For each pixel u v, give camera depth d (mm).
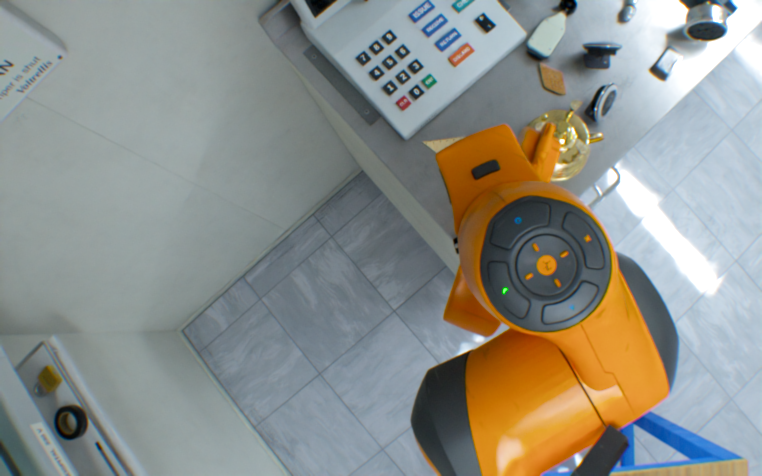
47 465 701
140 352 1473
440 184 815
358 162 1562
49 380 929
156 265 1299
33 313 1048
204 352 1777
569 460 1565
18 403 739
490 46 809
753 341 1533
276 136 1219
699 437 983
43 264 946
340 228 1775
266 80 1011
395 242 1743
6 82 556
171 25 726
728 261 1582
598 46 753
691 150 1650
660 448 1528
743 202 1601
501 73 828
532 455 318
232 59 888
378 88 809
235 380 1748
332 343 1723
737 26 785
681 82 786
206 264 1522
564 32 824
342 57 808
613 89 747
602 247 276
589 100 802
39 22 567
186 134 967
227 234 1461
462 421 325
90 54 661
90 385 1166
